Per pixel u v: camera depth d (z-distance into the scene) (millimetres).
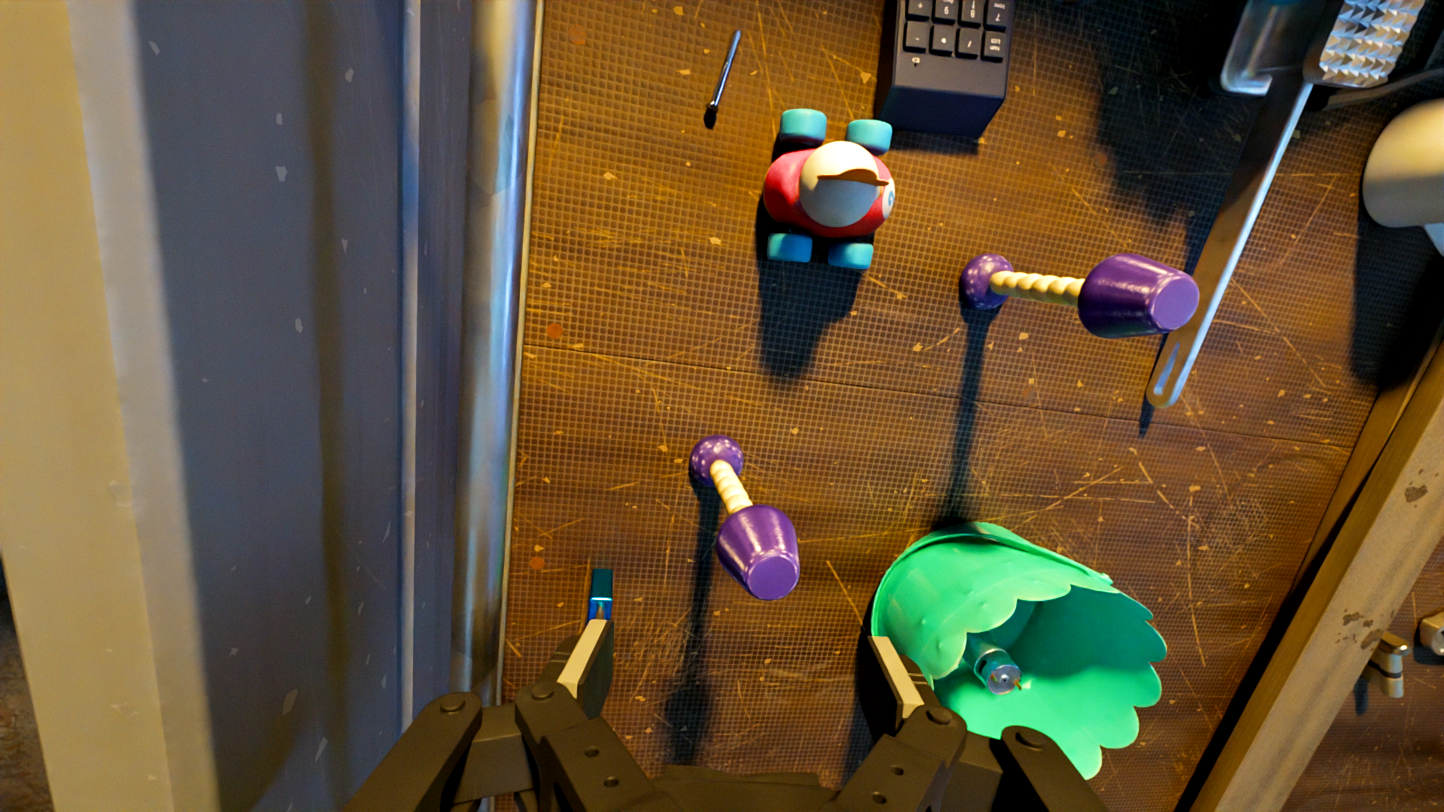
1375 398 549
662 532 458
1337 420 549
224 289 95
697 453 432
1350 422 552
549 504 434
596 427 423
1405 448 524
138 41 74
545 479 428
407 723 232
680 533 461
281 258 110
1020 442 492
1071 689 492
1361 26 349
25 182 72
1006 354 465
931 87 370
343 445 145
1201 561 572
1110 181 437
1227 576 585
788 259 383
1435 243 473
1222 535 566
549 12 343
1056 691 501
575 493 435
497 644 152
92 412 81
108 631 91
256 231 102
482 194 116
